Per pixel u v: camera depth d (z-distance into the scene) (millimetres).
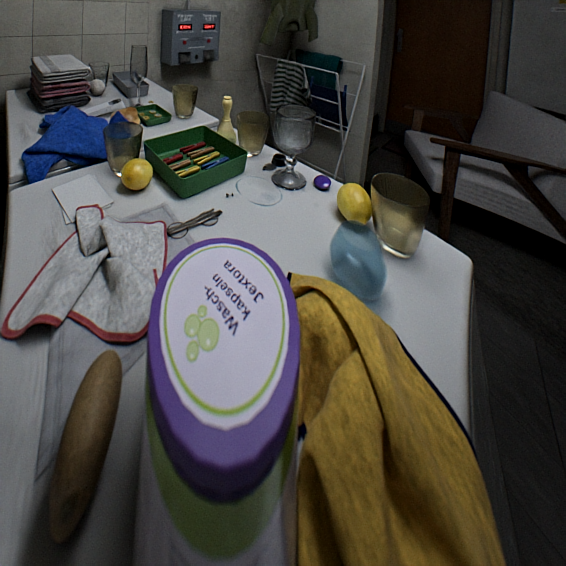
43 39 1100
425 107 2119
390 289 367
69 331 308
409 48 2860
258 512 182
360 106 1757
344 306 284
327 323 278
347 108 1824
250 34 1898
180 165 614
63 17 1148
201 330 222
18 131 711
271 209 504
